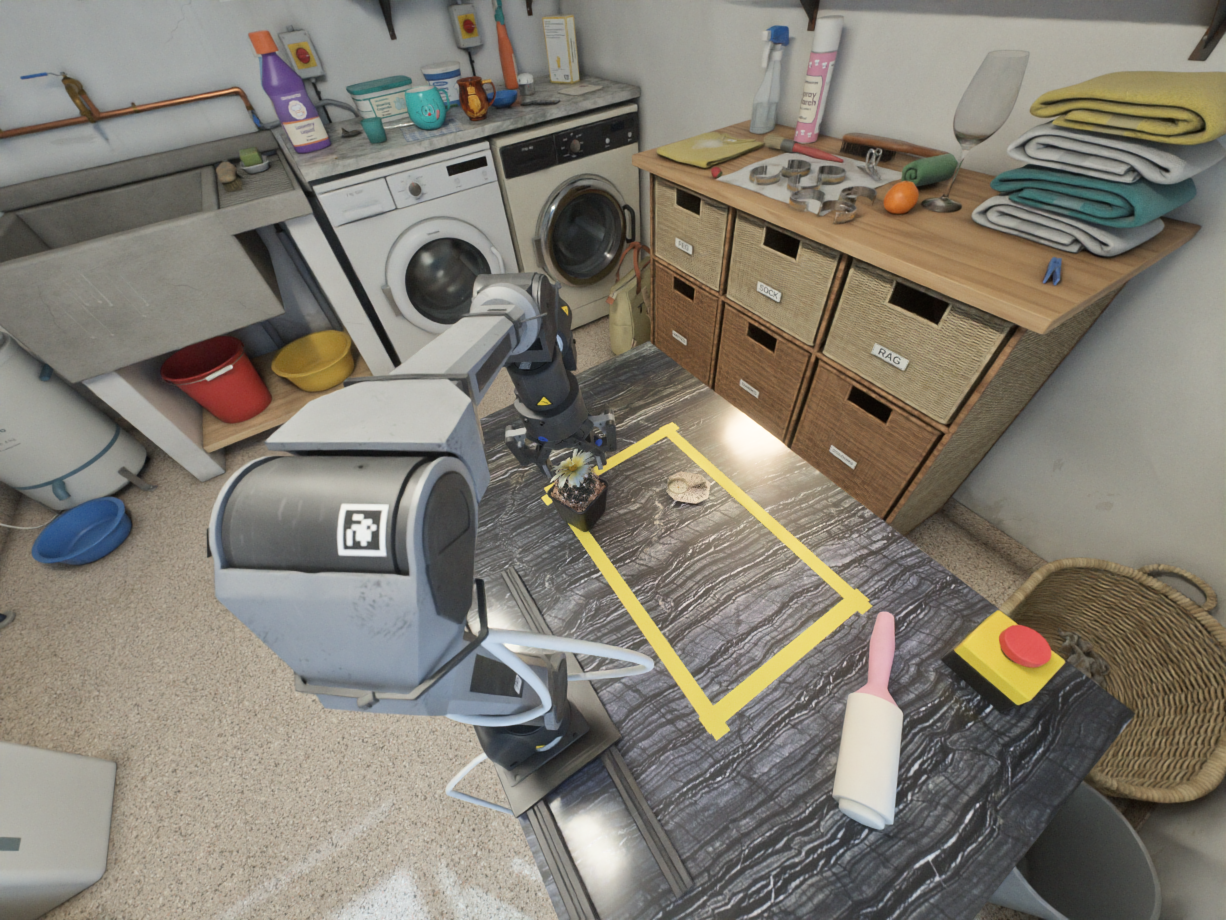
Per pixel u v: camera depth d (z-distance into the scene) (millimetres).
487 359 280
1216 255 780
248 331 2078
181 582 1521
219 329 1503
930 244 809
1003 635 478
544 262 1949
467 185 1656
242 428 1813
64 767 1058
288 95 1409
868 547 639
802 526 669
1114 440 1009
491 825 1034
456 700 231
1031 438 1148
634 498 726
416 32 1766
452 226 1677
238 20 1522
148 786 1140
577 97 1716
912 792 460
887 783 429
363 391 221
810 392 1153
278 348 2185
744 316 1229
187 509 1731
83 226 1571
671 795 475
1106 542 1110
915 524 1368
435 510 173
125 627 1430
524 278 384
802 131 1194
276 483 174
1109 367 962
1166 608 1066
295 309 2123
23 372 1477
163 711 1255
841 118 1191
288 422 204
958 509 1403
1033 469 1176
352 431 194
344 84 1749
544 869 445
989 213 826
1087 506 1110
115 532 1613
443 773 1107
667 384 900
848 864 430
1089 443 1050
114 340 1382
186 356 1778
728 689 536
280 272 2006
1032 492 1203
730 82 1418
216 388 1698
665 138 1763
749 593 609
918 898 412
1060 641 1181
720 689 536
